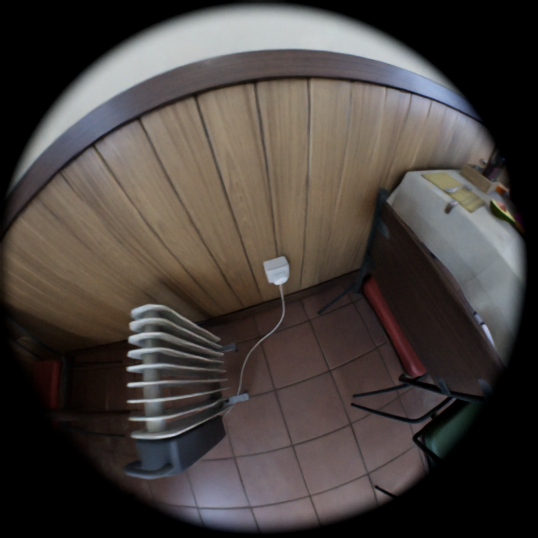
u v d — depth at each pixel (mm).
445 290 131
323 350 806
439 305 146
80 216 272
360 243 710
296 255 645
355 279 1008
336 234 608
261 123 267
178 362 499
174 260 487
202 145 271
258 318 966
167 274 525
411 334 230
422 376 347
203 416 414
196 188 339
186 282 588
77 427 521
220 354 710
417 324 205
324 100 242
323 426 588
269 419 647
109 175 243
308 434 578
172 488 422
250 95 218
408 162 397
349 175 407
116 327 714
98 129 162
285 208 454
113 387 774
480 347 88
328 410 630
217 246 497
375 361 715
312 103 246
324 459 490
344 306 924
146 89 151
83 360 891
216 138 268
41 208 205
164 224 382
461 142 329
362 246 736
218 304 787
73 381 781
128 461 490
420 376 349
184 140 252
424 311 180
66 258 330
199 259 518
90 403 692
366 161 378
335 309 924
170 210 359
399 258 211
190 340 572
